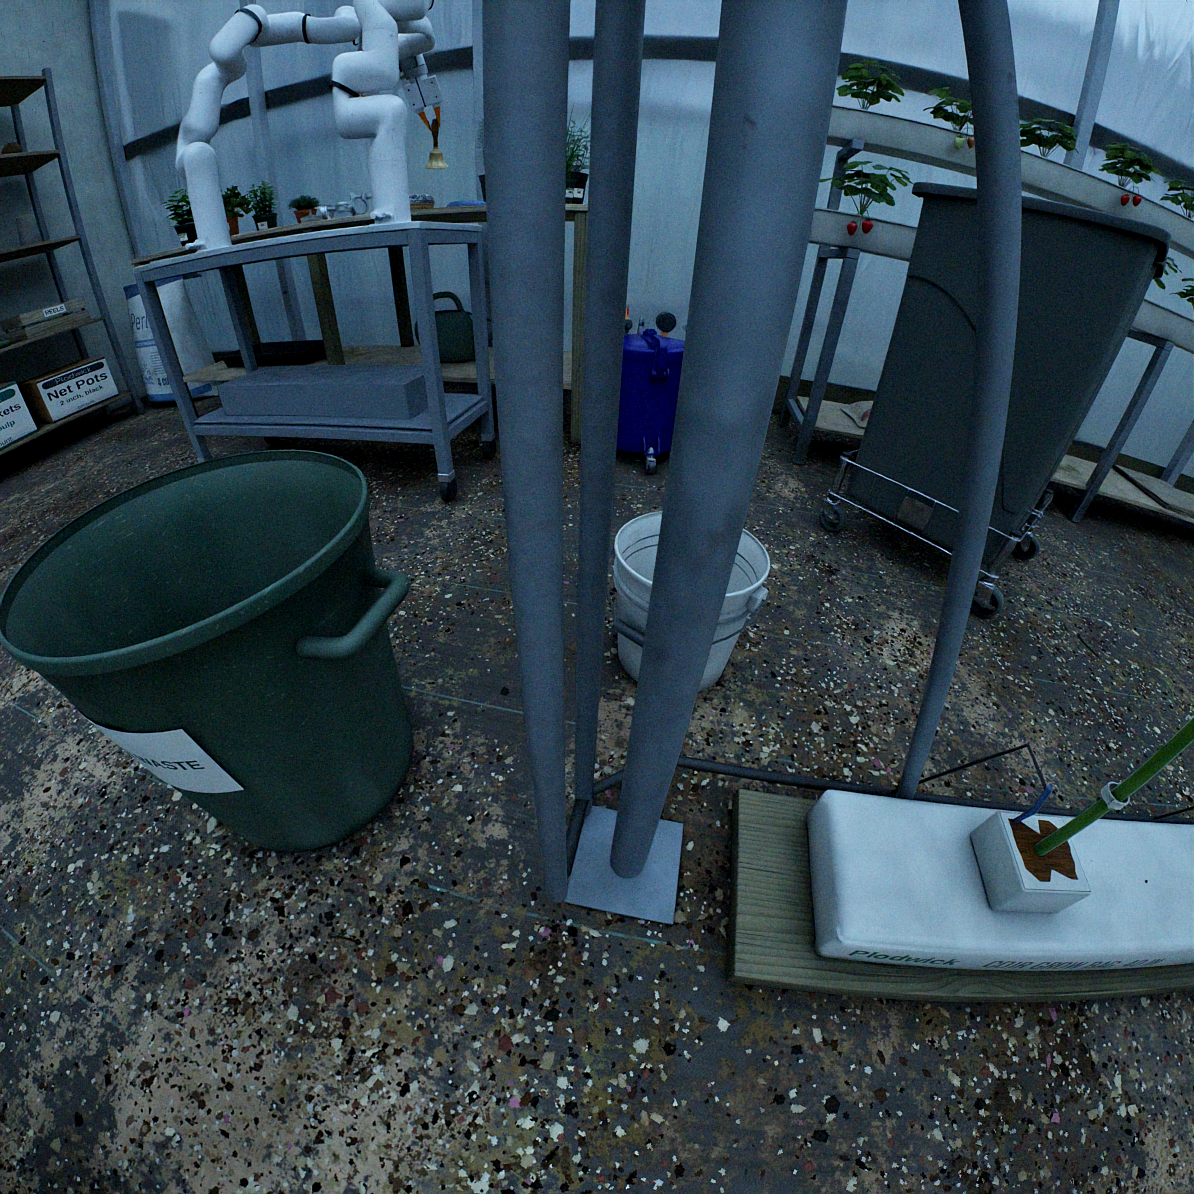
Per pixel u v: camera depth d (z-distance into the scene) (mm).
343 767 520
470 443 1711
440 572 1085
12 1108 262
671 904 559
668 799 680
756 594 697
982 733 777
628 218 224
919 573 1179
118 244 1980
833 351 1431
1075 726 785
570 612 995
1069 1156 297
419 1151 348
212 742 381
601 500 332
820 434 2011
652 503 1389
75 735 667
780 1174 339
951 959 423
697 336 198
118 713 323
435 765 704
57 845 519
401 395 1227
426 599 1008
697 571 267
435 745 732
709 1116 386
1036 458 830
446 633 930
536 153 109
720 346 192
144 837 558
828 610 1038
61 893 470
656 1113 389
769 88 128
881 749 753
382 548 1154
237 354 1986
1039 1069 378
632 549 844
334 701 463
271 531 619
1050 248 647
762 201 152
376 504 1331
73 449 1793
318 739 466
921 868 476
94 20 1194
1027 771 711
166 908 492
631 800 451
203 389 2265
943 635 384
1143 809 633
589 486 326
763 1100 396
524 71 95
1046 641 985
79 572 430
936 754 744
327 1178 314
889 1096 386
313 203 1679
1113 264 578
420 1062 413
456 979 484
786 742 763
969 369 869
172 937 467
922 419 997
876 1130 362
